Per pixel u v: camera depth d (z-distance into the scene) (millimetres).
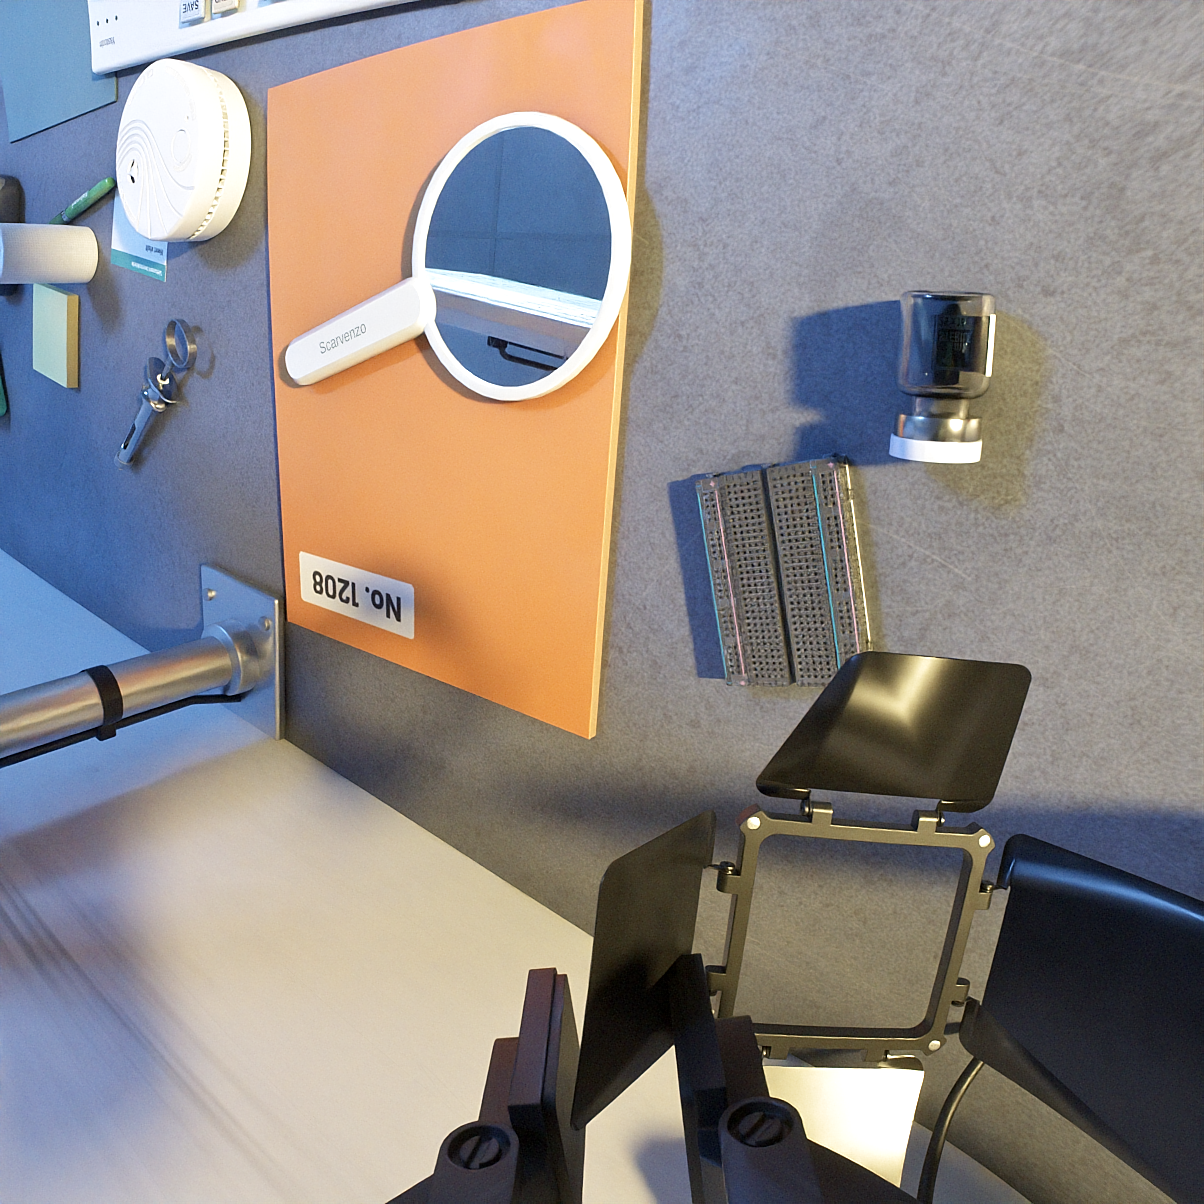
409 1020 357
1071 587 243
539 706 394
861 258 264
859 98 250
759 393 297
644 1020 143
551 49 313
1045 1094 140
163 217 464
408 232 383
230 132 439
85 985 352
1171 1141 128
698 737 346
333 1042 342
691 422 317
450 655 428
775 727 322
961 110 232
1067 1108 138
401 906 425
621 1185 287
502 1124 118
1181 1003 125
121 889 416
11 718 440
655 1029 148
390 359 409
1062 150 218
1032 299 232
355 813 497
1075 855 138
